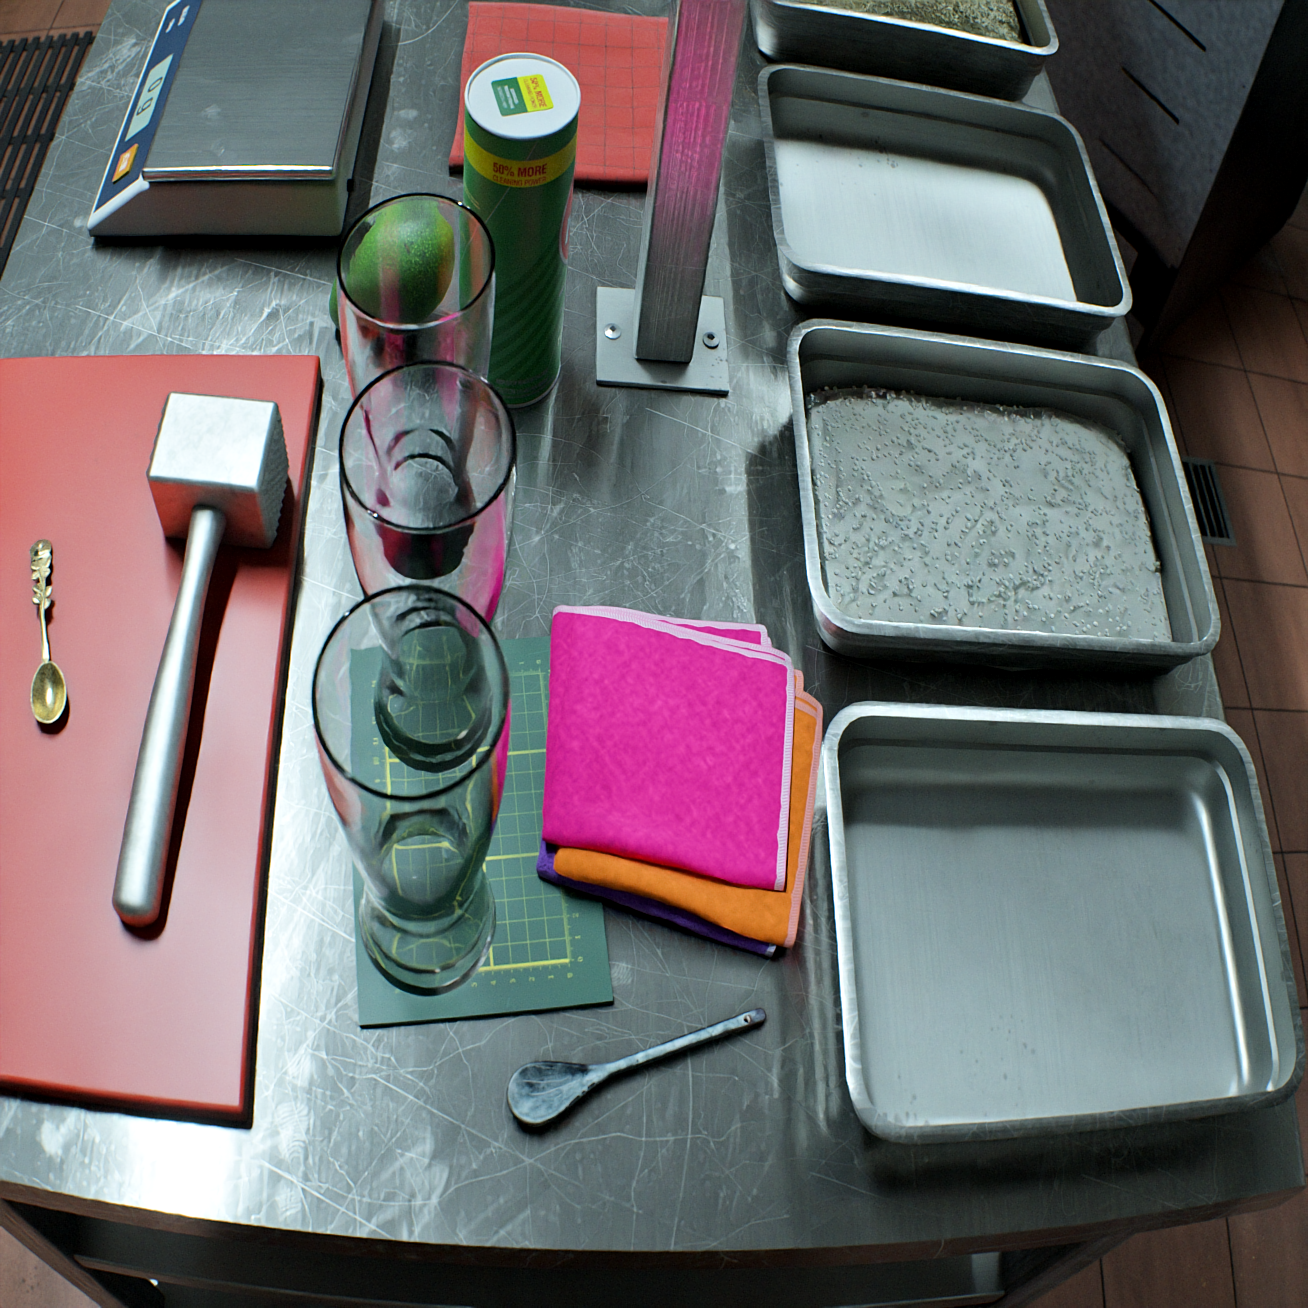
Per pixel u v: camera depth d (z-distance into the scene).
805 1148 0.617
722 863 0.663
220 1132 0.580
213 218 0.830
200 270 0.834
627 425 0.813
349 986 0.625
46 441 0.734
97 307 0.809
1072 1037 0.659
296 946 0.630
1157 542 0.817
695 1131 0.615
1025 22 1.054
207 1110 0.572
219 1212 0.561
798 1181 0.609
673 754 0.692
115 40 0.951
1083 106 1.893
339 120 0.828
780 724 0.709
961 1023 0.656
